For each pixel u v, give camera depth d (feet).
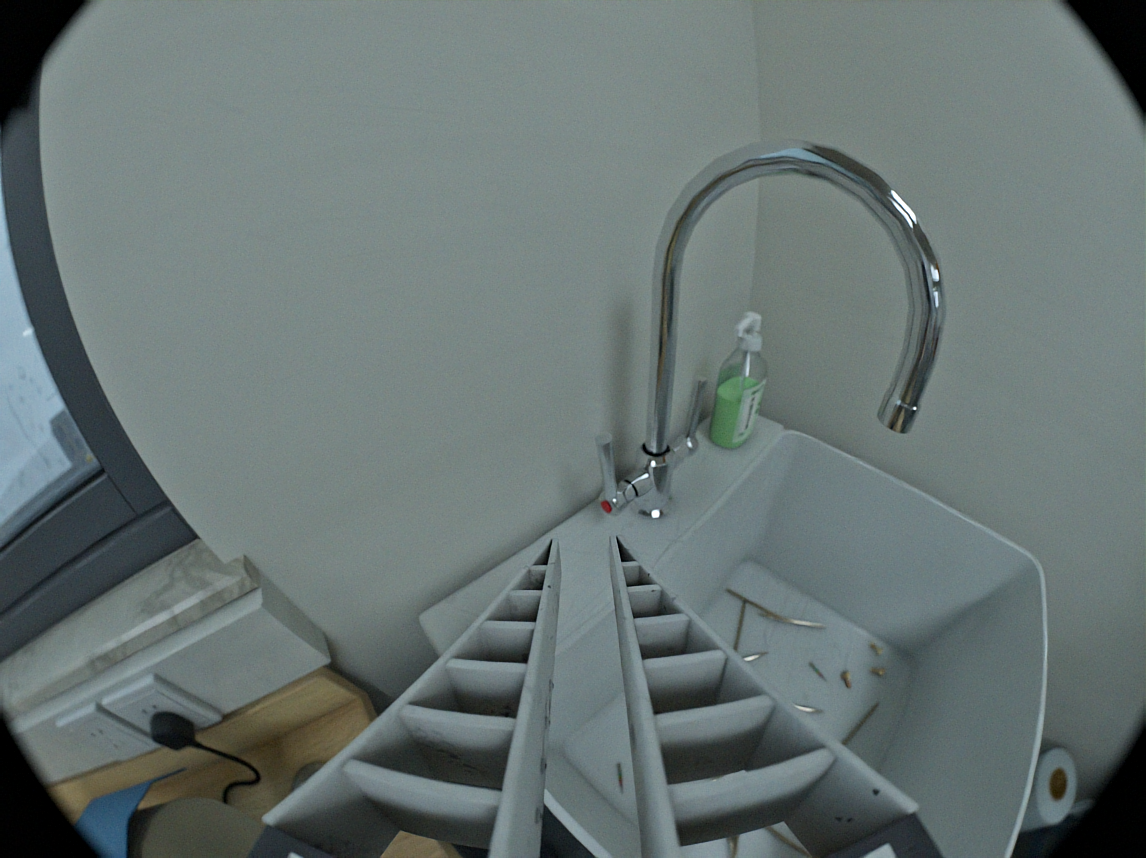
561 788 0.666
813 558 1.720
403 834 0.491
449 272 0.729
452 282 0.744
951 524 1.030
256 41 0.230
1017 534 0.871
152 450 0.391
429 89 0.498
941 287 0.375
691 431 1.290
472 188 0.671
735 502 1.417
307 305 0.551
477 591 1.040
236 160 0.337
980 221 0.703
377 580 0.903
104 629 0.291
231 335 0.463
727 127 1.118
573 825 0.471
